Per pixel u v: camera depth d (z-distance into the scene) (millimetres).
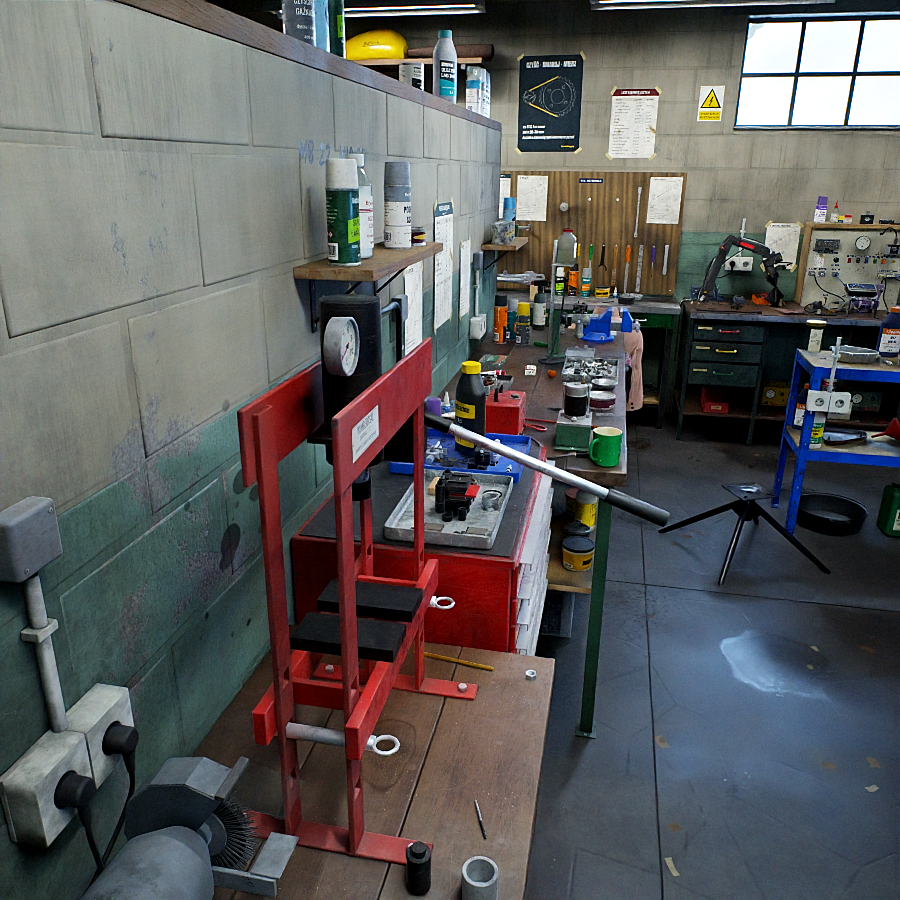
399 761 1224
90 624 963
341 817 1117
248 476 864
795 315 4774
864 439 3782
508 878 1023
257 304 1349
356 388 1000
